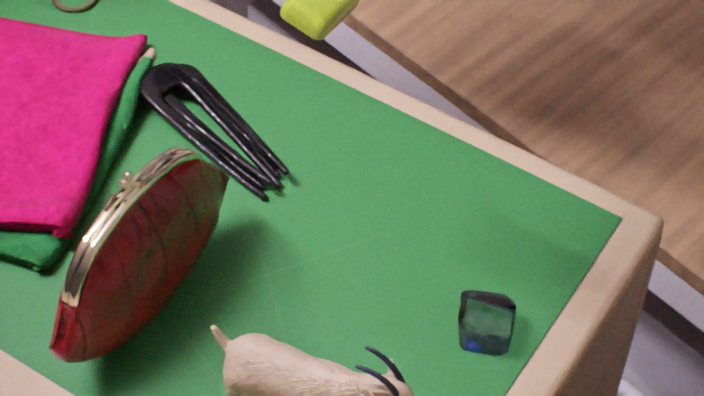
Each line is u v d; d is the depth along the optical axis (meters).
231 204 0.866
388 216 0.862
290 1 0.680
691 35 1.121
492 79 1.091
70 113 0.884
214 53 0.937
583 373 0.844
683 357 1.190
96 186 0.863
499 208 0.866
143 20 0.954
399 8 1.134
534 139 1.057
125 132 0.886
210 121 0.903
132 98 0.892
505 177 0.880
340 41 1.169
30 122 0.881
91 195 0.860
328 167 0.883
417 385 0.794
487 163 0.886
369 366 0.801
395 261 0.843
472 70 1.096
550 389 0.795
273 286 0.832
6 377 0.795
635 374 1.258
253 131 0.883
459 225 0.858
